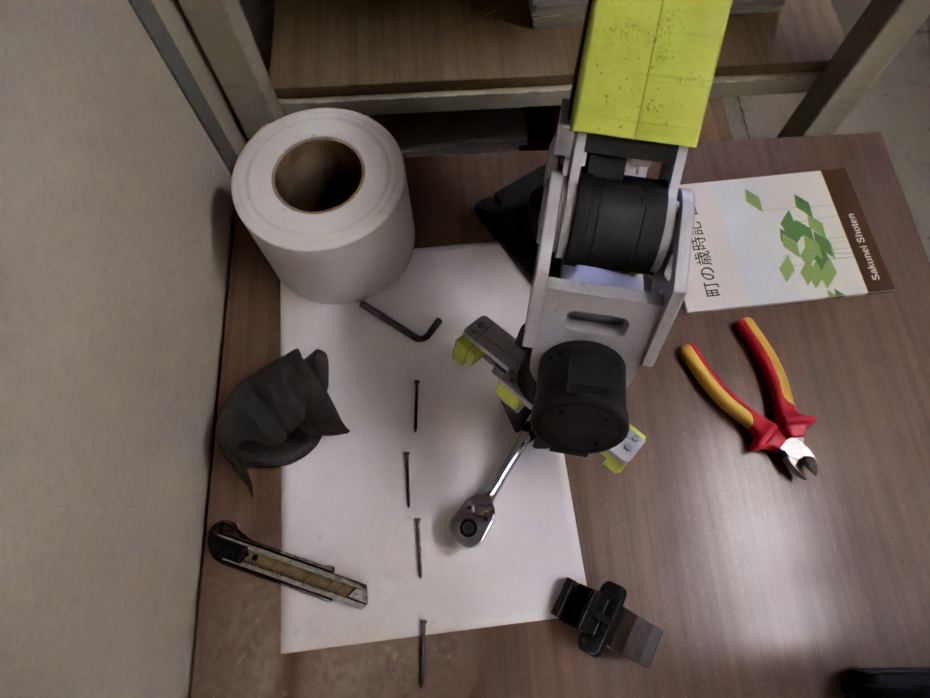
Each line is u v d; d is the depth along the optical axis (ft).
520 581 1.685
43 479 1.110
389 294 2.004
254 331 1.958
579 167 1.086
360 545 1.720
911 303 1.992
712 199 2.117
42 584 1.092
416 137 2.990
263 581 1.686
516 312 1.981
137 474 1.426
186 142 1.804
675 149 1.058
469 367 1.912
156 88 1.637
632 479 1.787
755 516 1.749
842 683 1.587
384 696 1.585
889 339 1.946
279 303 1.994
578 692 1.588
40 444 1.107
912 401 1.872
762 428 1.776
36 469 1.093
